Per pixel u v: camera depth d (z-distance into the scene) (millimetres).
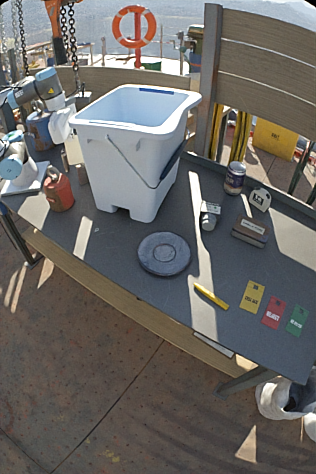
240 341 580
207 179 951
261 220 826
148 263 704
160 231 770
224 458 929
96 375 1247
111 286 1305
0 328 1371
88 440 1000
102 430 1047
